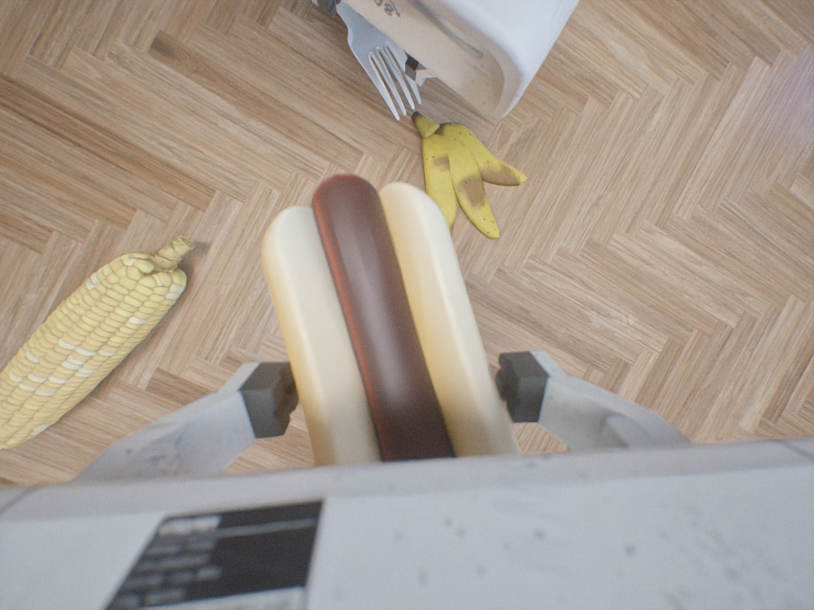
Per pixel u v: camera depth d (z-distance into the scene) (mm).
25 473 215
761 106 270
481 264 247
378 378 79
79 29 199
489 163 235
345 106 224
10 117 198
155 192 212
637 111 255
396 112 226
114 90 204
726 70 262
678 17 253
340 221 77
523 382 79
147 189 211
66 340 171
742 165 272
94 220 208
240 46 212
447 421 83
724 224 274
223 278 222
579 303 261
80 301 172
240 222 221
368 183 81
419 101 229
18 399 175
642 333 272
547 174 248
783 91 271
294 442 238
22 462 214
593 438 71
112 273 174
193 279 219
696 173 266
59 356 172
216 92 212
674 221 267
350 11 213
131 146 208
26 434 188
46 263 207
